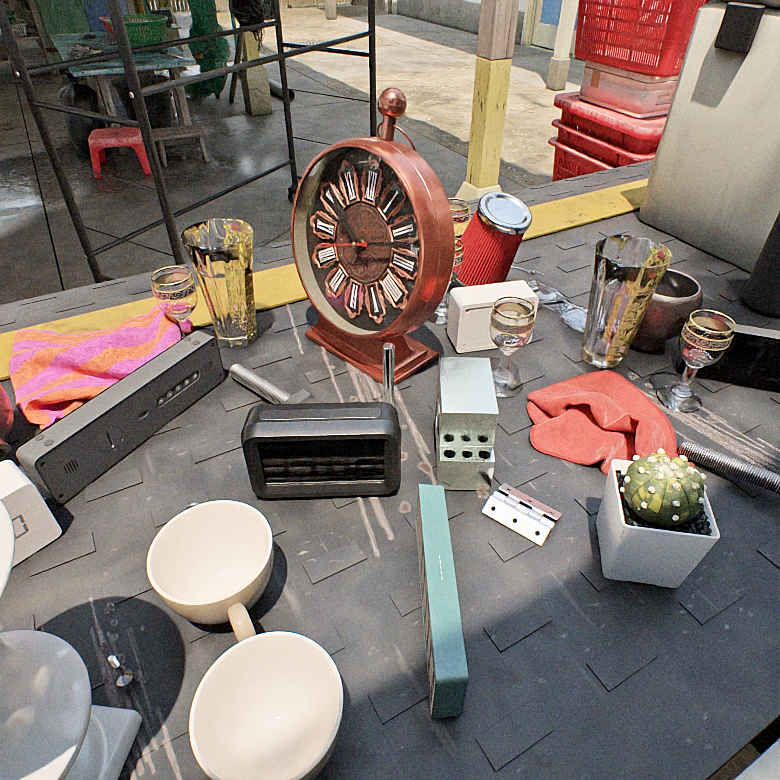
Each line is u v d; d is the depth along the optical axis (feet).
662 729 1.262
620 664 1.367
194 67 18.020
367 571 1.558
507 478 1.815
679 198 3.084
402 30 24.130
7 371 2.181
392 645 1.401
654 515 1.373
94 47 11.491
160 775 1.186
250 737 1.210
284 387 2.157
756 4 2.517
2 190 10.004
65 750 0.950
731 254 2.928
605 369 2.262
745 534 1.663
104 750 1.169
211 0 10.732
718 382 2.200
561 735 1.251
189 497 1.743
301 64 18.536
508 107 14.651
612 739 1.246
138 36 11.707
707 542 1.367
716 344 1.869
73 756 0.958
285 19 26.266
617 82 7.944
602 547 1.578
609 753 1.225
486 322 2.266
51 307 2.674
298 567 1.565
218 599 1.248
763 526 1.686
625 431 1.912
